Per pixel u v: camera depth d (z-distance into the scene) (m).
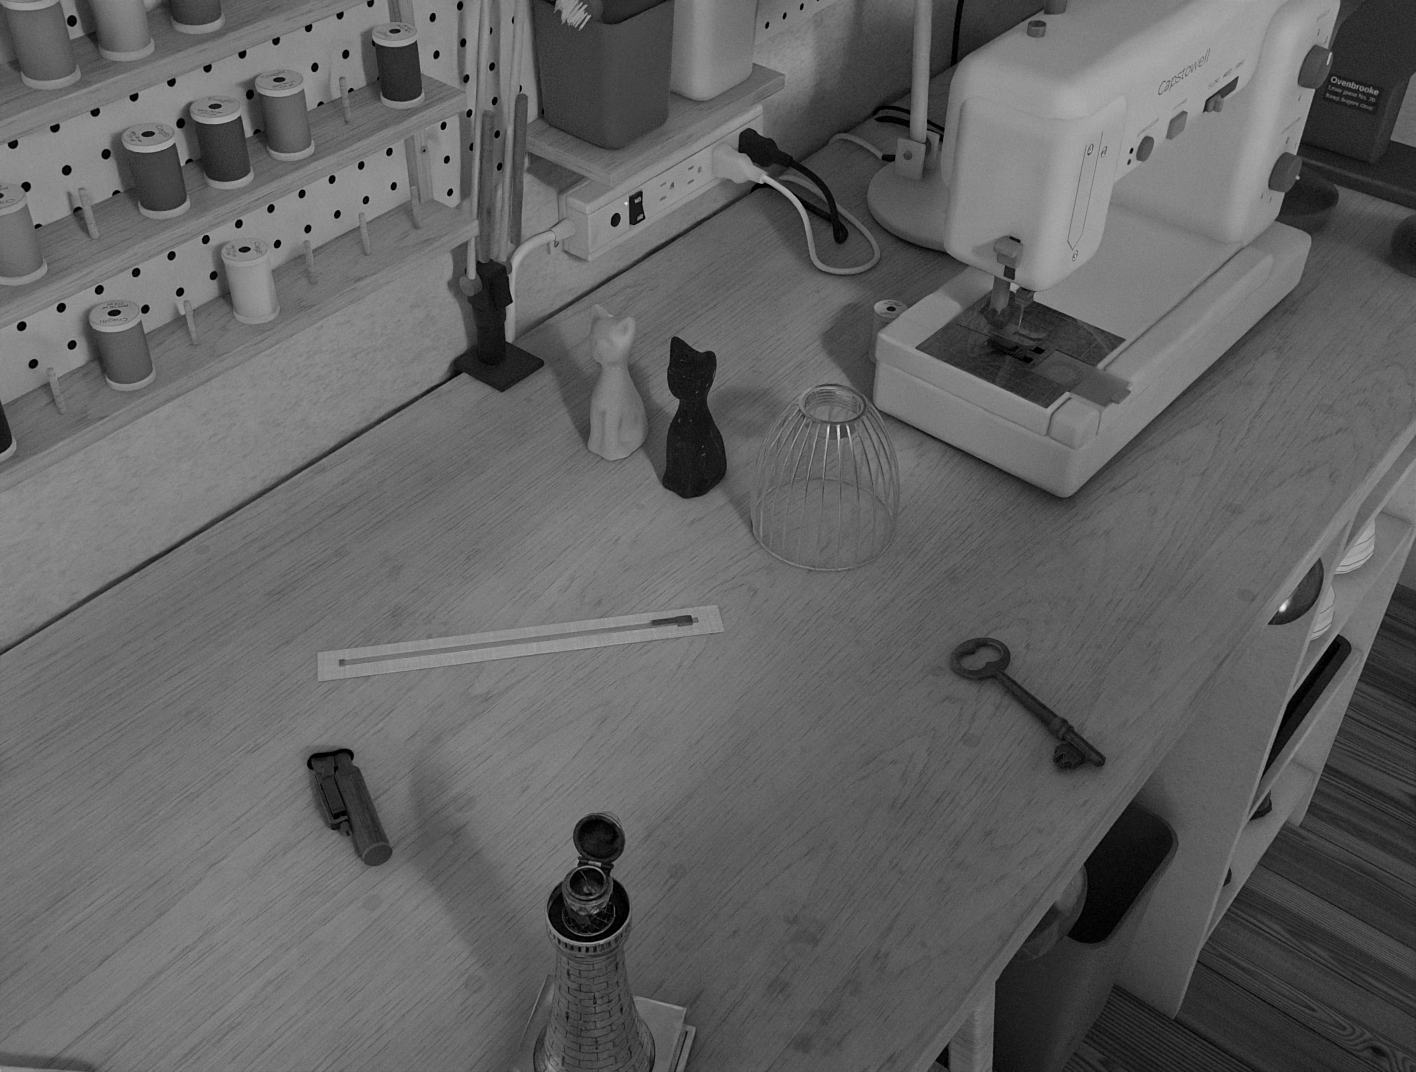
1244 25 1.142
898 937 0.868
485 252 1.168
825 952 0.860
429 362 1.251
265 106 0.953
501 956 0.853
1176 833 1.645
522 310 1.317
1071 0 1.097
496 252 1.261
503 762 0.954
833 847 0.912
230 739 0.964
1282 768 1.716
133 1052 0.809
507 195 1.172
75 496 1.034
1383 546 1.696
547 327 1.305
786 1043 0.819
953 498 1.152
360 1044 0.814
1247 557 1.111
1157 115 1.090
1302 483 1.174
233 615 1.044
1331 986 1.868
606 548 1.101
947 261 1.398
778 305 1.339
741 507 1.138
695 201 1.453
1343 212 1.474
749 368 1.268
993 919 0.879
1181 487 1.167
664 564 1.090
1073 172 1.014
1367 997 1.859
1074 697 1.006
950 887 0.894
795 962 0.855
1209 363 1.260
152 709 0.981
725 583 1.077
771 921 0.874
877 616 1.057
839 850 0.911
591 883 0.706
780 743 0.970
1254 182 1.254
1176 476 1.177
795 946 0.862
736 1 1.195
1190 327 1.193
